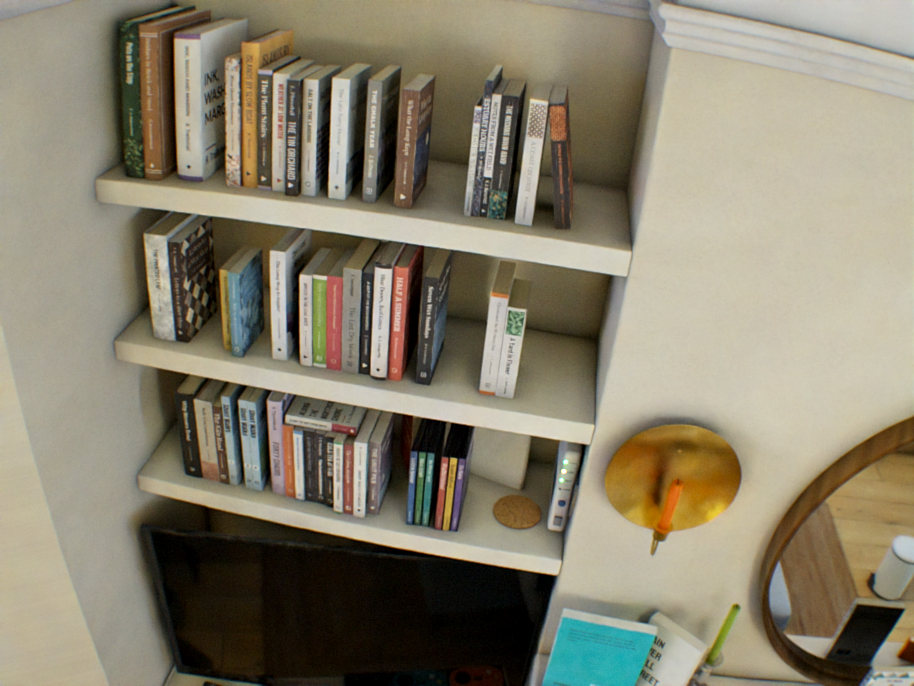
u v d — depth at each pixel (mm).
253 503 1553
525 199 1200
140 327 1459
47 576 1301
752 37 975
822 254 1121
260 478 1566
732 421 1286
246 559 1567
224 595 1627
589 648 1462
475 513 1597
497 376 1365
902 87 965
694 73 1027
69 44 1087
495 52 1345
